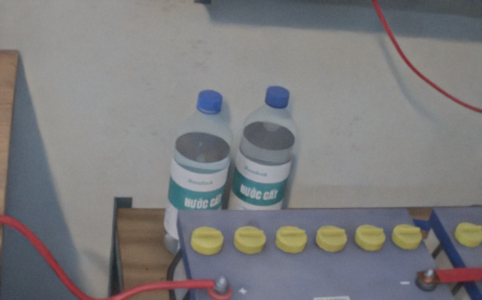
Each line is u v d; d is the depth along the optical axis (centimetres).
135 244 118.0
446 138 130.8
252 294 85.1
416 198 137.7
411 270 92.4
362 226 96.0
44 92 110.8
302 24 112.7
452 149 132.6
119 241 118.1
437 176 135.6
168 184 124.9
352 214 99.8
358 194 134.3
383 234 95.3
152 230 121.3
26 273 130.2
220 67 114.2
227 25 110.4
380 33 116.1
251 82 116.8
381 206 137.1
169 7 107.0
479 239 97.4
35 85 109.8
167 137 119.6
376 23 114.9
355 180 132.2
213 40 111.4
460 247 97.5
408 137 129.0
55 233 126.3
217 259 88.9
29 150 116.0
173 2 106.7
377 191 134.7
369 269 91.5
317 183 130.9
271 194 115.1
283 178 114.7
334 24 113.7
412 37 117.6
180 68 113.0
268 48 113.9
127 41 108.7
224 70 114.7
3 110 92.4
